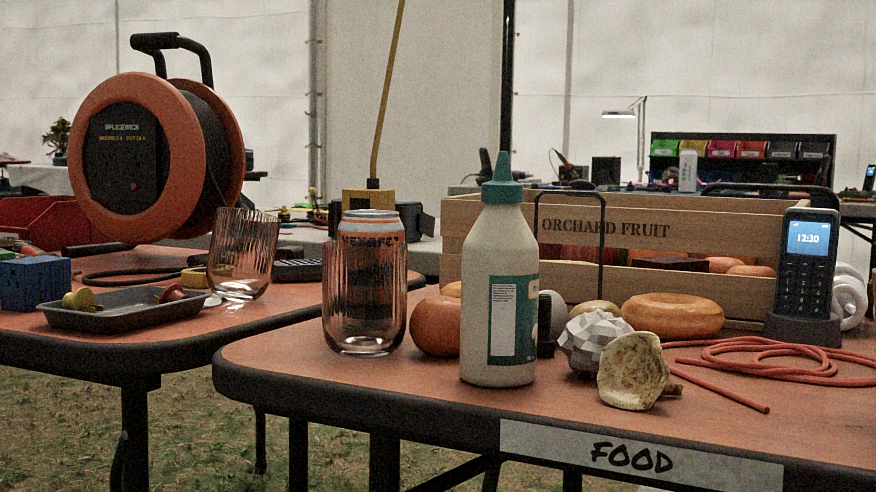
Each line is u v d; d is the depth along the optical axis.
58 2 5.985
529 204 1.050
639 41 4.271
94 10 5.843
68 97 6.024
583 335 0.742
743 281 0.961
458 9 4.682
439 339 0.800
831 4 3.885
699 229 0.974
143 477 1.029
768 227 0.945
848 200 3.224
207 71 1.438
